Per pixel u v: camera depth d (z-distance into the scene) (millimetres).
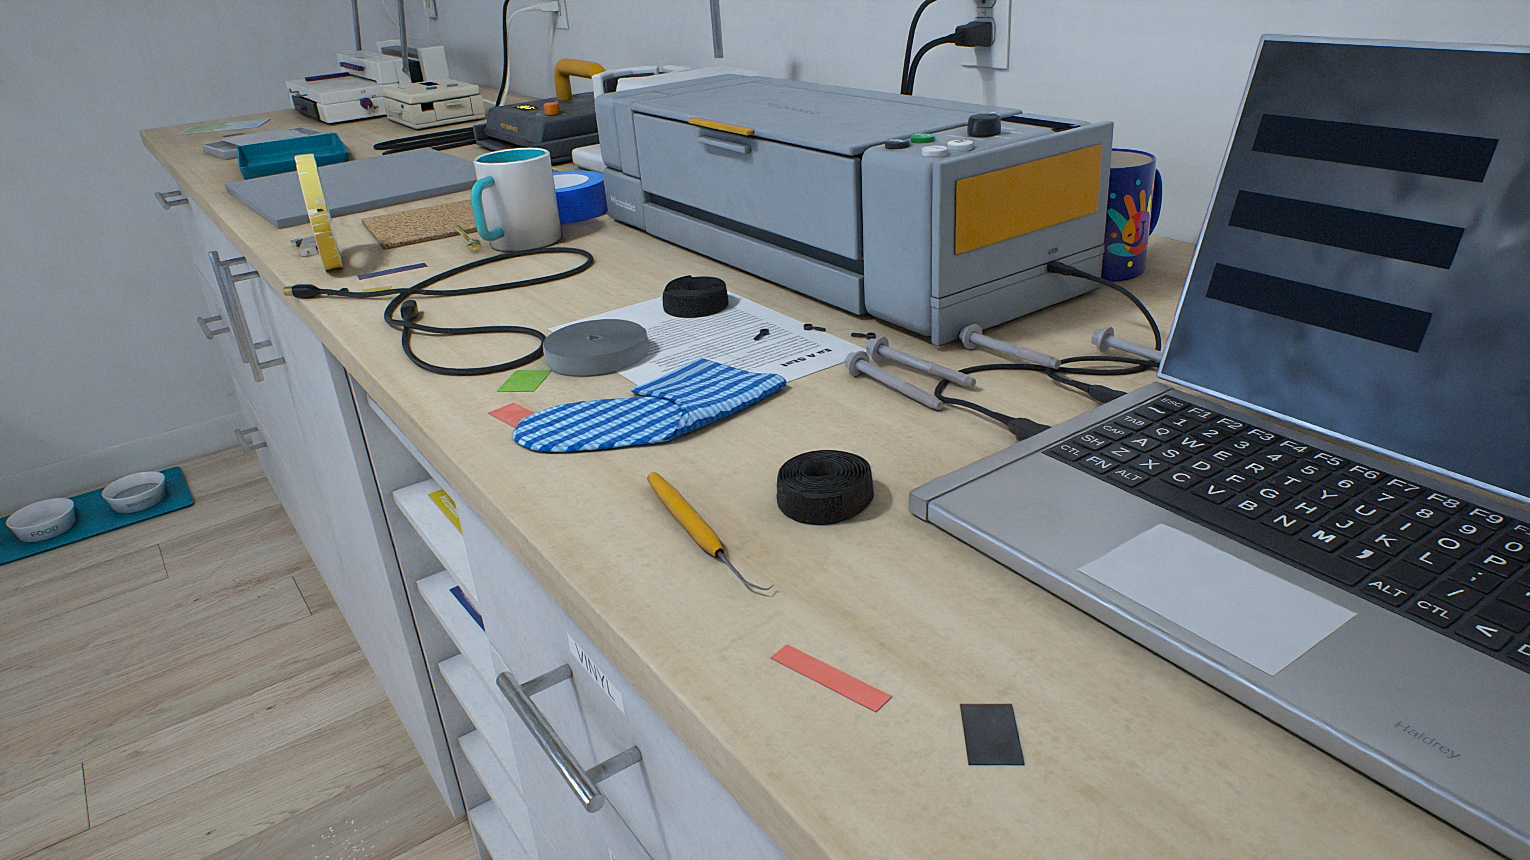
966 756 411
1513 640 427
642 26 1734
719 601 515
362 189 1399
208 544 2356
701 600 517
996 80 1134
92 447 2629
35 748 1774
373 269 1089
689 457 657
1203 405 640
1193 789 388
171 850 1551
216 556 2306
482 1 2276
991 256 781
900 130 835
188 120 2510
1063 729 420
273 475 2252
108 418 2628
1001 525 533
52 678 1948
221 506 2514
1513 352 515
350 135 1887
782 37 1427
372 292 992
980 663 460
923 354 783
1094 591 477
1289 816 374
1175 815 378
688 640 489
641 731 586
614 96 1113
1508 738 380
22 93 2310
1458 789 360
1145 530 520
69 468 2608
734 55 1536
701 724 441
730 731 432
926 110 909
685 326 870
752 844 494
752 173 918
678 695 455
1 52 2265
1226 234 634
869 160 781
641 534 577
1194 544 505
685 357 808
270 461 2201
